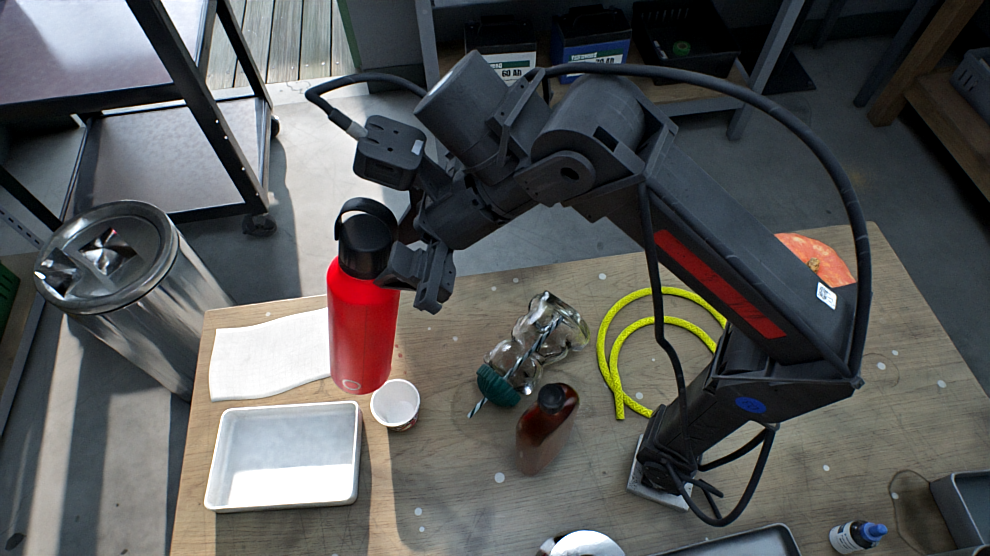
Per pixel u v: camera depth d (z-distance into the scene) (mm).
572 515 771
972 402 843
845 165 2165
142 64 1520
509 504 780
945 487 748
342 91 2461
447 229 451
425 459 815
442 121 379
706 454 811
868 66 2472
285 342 920
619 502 779
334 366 643
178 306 1334
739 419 516
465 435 833
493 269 1948
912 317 920
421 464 812
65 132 2360
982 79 1912
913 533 749
